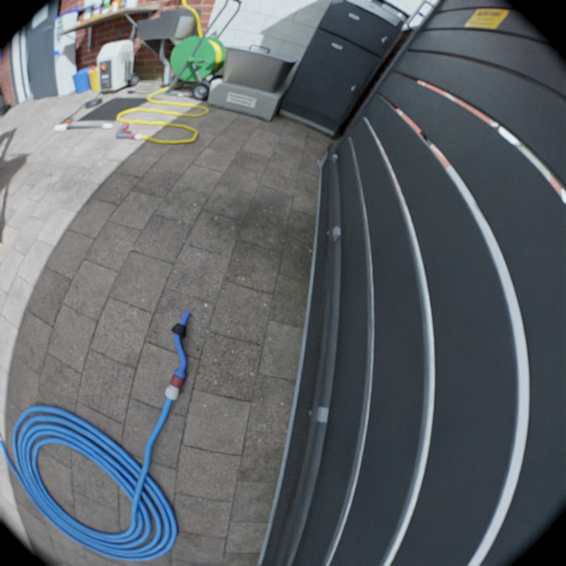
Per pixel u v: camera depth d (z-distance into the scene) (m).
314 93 1.036
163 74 1.075
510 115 0.098
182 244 0.621
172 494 0.317
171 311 0.532
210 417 0.456
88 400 0.345
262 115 1.112
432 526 0.080
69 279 0.438
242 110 1.086
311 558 0.169
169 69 1.038
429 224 0.286
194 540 0.250
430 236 0.280
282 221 0.795
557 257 0.075
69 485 0.180
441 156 0.661
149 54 0.835
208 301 0.581
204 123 0.946
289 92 1.056
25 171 0.429
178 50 0.700
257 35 0.816
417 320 0.270
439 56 0.203
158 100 0.965
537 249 0.102
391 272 0.360
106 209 0.566
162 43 0.693
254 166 0.889
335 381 0.422
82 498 0.179
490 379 0.131
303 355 0.606
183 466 0.371
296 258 0.744
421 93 0.305
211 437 0.433
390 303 0.341
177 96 1.045
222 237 0.679
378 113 0.534
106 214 0.560
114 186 0.610
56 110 0.640
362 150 0.613
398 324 0.307
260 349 0.576
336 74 0.873
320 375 0.410
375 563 0.083
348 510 0.204
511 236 0.138
